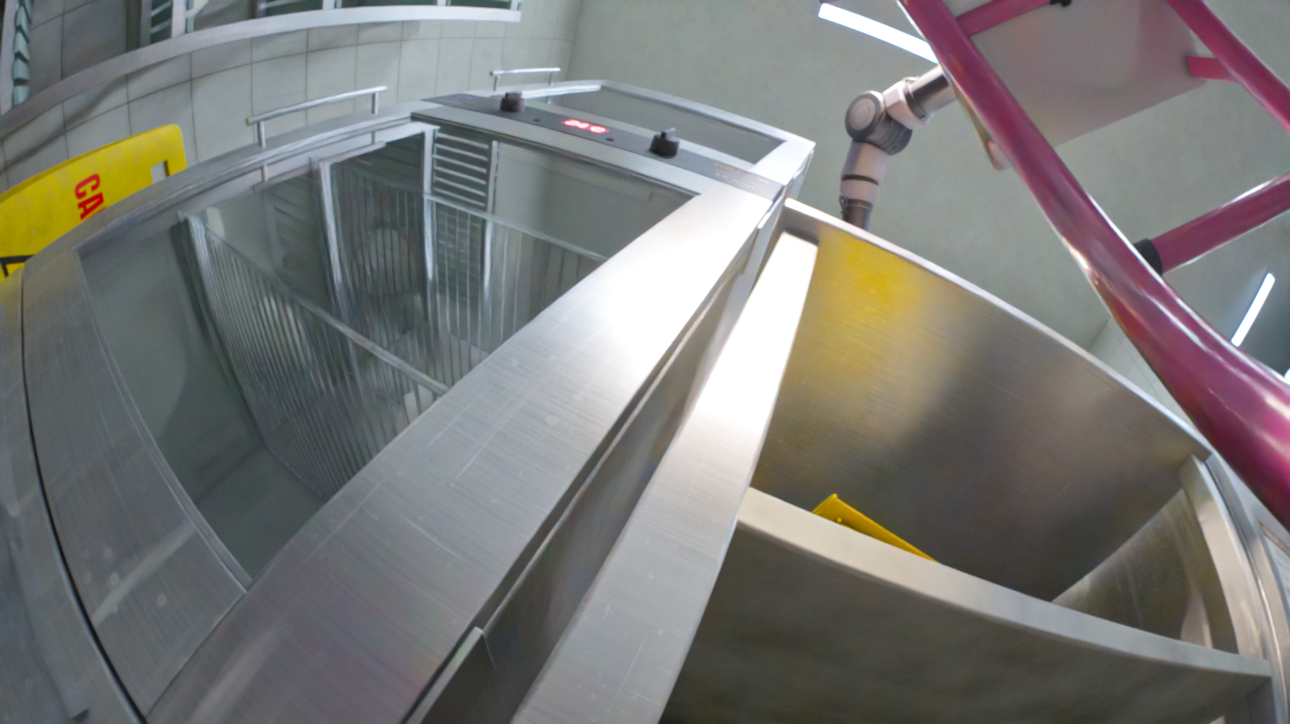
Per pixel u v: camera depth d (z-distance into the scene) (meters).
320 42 0.965
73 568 0.065
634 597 0.141
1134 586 0.409
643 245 0.379
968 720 0.212
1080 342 1.977
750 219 0.495
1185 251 0.189
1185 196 1.312
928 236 2.096
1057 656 0.154
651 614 0.138
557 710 0.106
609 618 0.133
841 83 1.882
